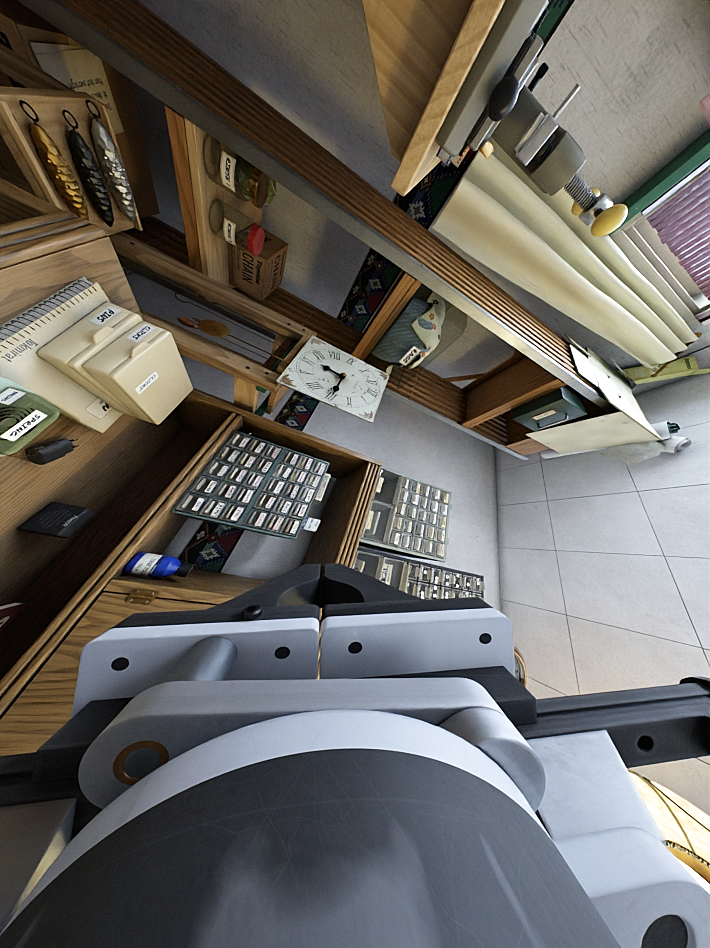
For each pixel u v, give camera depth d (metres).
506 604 1.076
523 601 1.026
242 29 0.473
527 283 0.681
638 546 0.824
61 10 0.312
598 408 0.823
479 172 0.537
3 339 0.241
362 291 0.889
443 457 1.344
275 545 0.787
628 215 0.558
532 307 0.827
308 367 0.529
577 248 0.617
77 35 0.327
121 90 0.479
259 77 0.519
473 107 0.238
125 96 0.489
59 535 0.416
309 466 0.661
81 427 0.404
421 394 0.949
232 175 0.434
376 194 0.571
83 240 0.267
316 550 0.715
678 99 0.453
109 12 0.358
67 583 0.538
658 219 0.569
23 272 0.237
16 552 0.426
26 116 0.321
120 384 0.313
